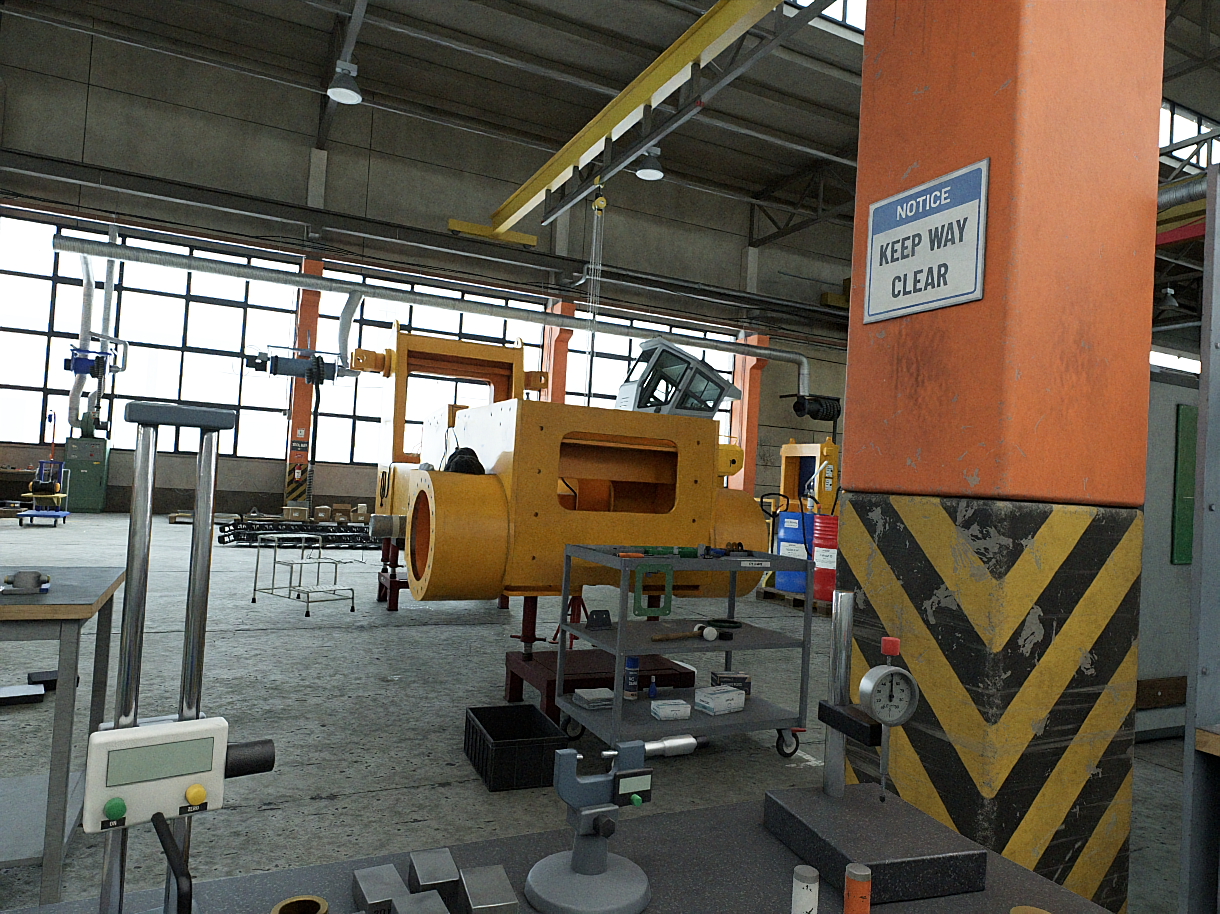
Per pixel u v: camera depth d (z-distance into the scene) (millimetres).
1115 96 1447
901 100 1583
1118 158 1452
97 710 2698
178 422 564
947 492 1421
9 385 15786
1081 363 1406
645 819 899
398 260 19139
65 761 2086
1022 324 1337
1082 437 1408
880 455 1570
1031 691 1349
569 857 752
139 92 16768
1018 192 1337
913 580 1474
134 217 16732
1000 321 1343
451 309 18377
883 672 811
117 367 15913
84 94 16339
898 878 748
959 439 1402
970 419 1384
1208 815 1460
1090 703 1419
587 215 21332
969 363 1394
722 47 10393
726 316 23304
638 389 15061
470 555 3880
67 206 16215
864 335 1633
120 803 525
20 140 15869
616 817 728
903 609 1491
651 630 3775
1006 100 1362
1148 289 1492
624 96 12861
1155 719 4215
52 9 16097
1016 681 1332
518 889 729
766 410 23940
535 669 4072
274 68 17921
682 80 11298
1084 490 1410
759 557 4091
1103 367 1433
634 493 5022
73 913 649
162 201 16958
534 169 20665
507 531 3960
